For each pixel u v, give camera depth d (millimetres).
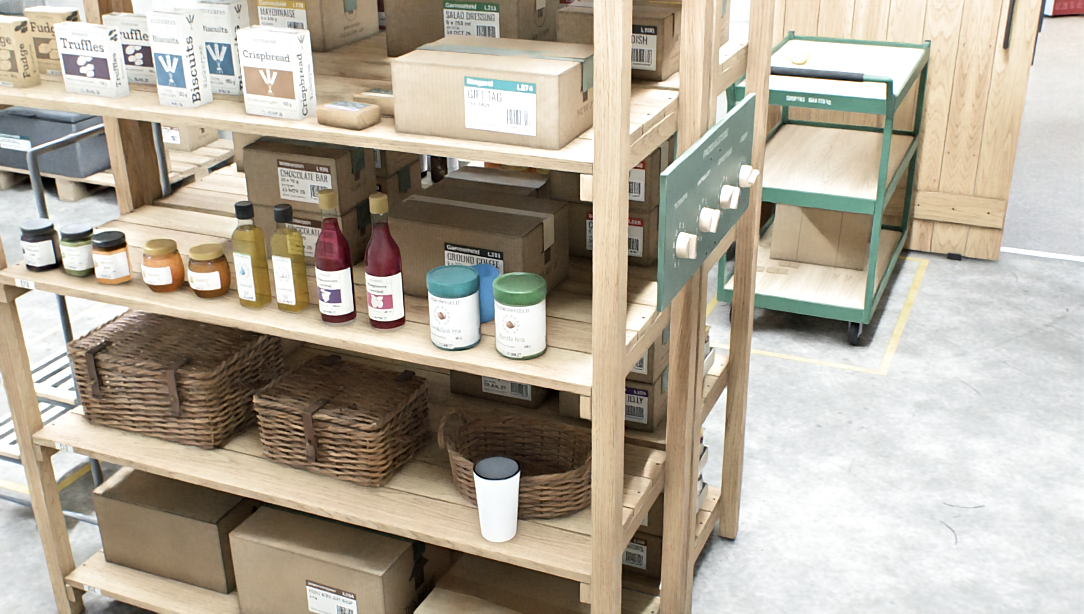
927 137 4806
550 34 2545
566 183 2490
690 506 2653
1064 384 3947
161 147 3096
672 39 2322
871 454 3563
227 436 2634
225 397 2594
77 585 2847
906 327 4359
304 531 2624
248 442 2644
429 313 2302
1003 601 2933
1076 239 5137
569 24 2343
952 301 4564
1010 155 4707
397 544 2578
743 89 3937
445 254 2301
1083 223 5313
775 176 4205
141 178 2906
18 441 2705
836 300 4201
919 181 4890
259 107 2122
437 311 2124
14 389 2635
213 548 2738
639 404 2639
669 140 2487
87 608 2952
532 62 1934
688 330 2399
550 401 2797
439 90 1950
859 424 3725
